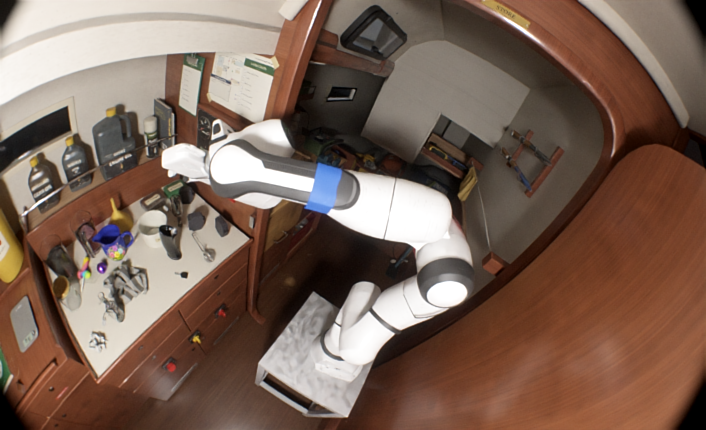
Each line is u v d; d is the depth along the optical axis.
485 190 1.301
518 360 0.325
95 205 0.560
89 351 0.309
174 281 0.650
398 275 2.222
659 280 0.109
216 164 0.322
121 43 0.184
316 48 0.652
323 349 0.709
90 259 0.499
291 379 0.679
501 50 0.895
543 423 0.171
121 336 0.418
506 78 1.249
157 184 0.865
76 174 0.475
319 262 2.051
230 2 0.319
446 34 1.149
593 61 0.246
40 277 0.275
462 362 0.490
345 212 0.348
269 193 0.331
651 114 0.195
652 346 0.076
